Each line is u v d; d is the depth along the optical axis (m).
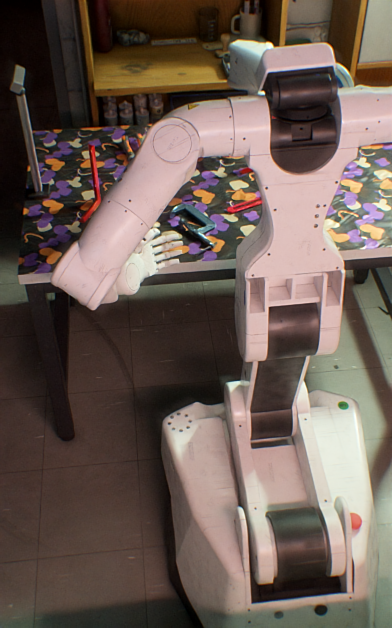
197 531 1.801
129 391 2.564
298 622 1.759
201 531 1.782
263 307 1.487
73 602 2.036
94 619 2.002
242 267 1.471
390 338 2.732
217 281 2.967
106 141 2.352
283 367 1.679
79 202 2.120
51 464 2.354
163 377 2.608
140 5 2.645
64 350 2.399
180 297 2.902
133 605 2.028
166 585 2.066
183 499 1.869
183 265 1.932
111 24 2.681
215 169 2.234
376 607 2.020
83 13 2.340
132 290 1.591
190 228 2.004
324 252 1.433
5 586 2.071
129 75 2.519
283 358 1.644
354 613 1.767
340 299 1.484
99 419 2.479
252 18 2.632
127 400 2.535
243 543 1.674
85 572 2.096
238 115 1.258
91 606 2.027
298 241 1.410
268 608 1.728
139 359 2.670
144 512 2.228
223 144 1.275
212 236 2.003
